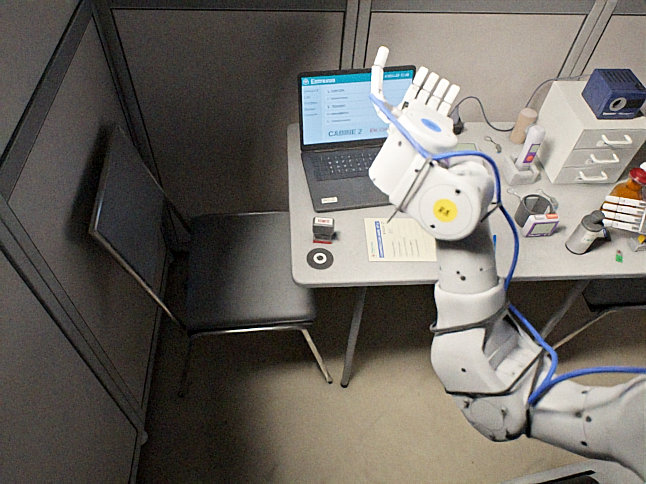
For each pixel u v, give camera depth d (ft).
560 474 4.118
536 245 4.123
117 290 4.601
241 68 4.705
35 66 3.146
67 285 3.537
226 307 4.673
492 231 4.199
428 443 5.439
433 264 3.950
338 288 6.669
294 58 4.660
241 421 5.499
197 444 5.324
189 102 4.962
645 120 4.213
